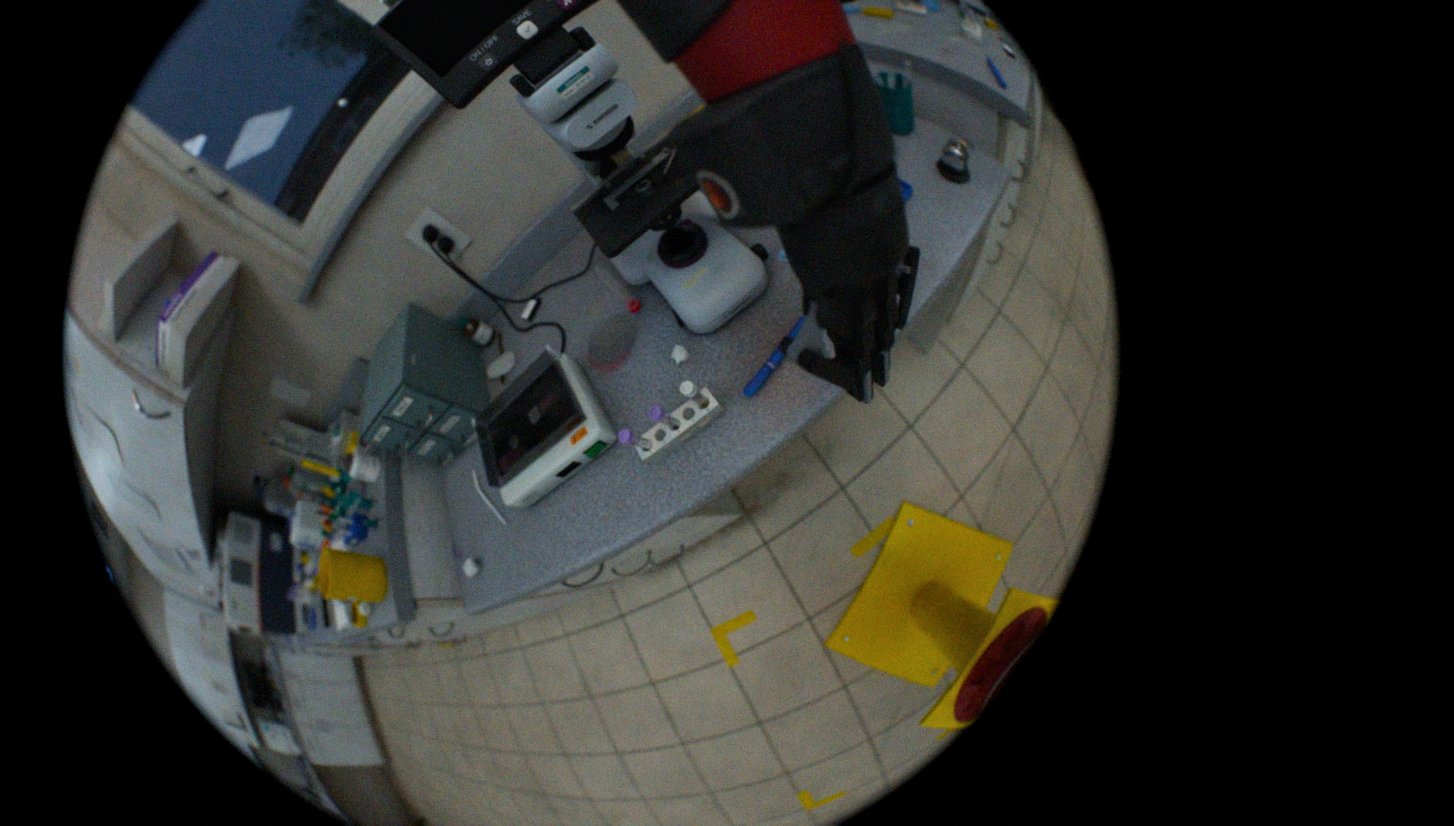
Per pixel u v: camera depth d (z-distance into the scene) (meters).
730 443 0.378
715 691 0.710
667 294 0.470
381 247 0.613
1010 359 0.526
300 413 0.786
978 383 0.606
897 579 0.567
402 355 0.563
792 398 0.352
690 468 0.395
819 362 0.164
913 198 0.315
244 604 0.529
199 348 0.364
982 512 0.463
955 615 0.261
